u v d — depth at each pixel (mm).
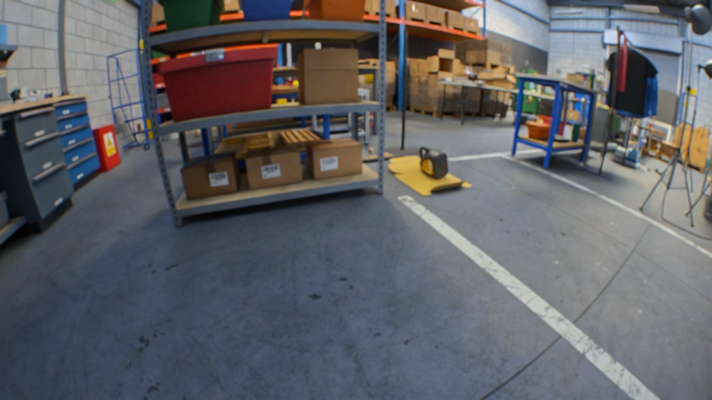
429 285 842
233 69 1050
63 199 1192
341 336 659
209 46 1258
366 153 2419
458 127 4032
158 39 824
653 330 451
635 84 1646
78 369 369
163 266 876
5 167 678
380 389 509
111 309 615
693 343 315
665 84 4432
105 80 2507
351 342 640
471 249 1020
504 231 1135
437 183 1706
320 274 903
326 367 566
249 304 751
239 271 897
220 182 1281
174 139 3743
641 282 663
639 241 921
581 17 6809
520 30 7922
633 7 3823
